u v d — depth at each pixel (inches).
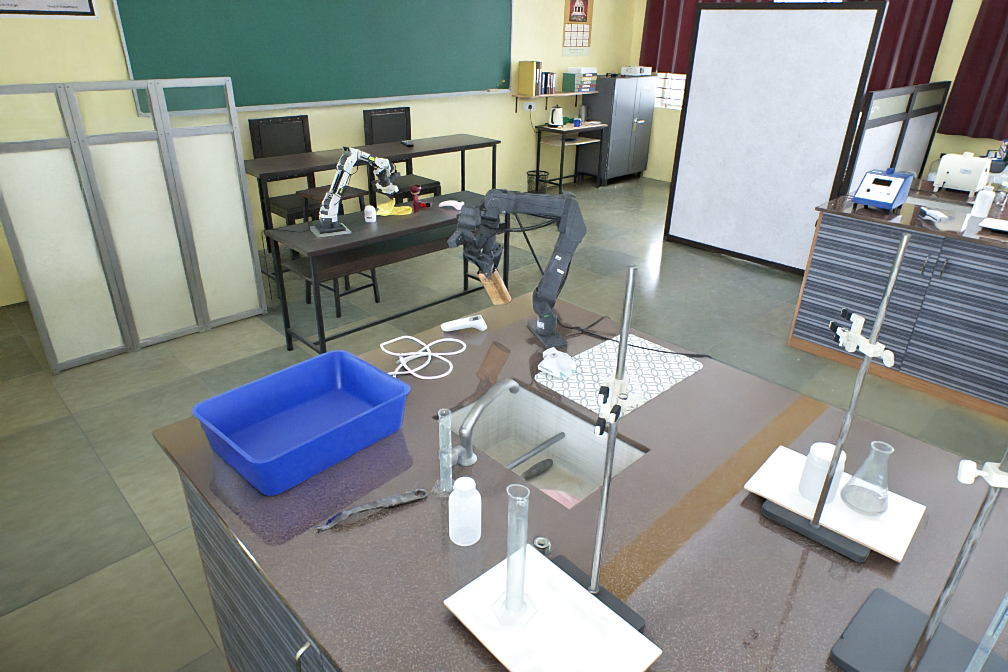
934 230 127.33
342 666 38.50
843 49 175.81
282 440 58.87
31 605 83.87
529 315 85.73
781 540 48.81
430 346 76.89
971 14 219.98
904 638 40.12
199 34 180.14
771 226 205.12
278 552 46.64
